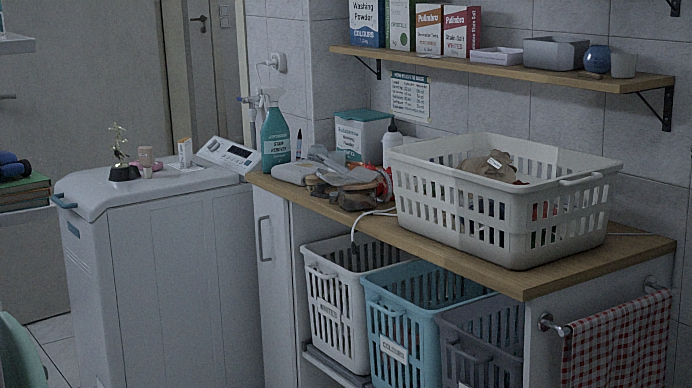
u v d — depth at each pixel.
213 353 2.903
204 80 6.867
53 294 3.781
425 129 2.718
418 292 2.459
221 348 2.914
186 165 2.860
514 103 2.363
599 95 2.110
